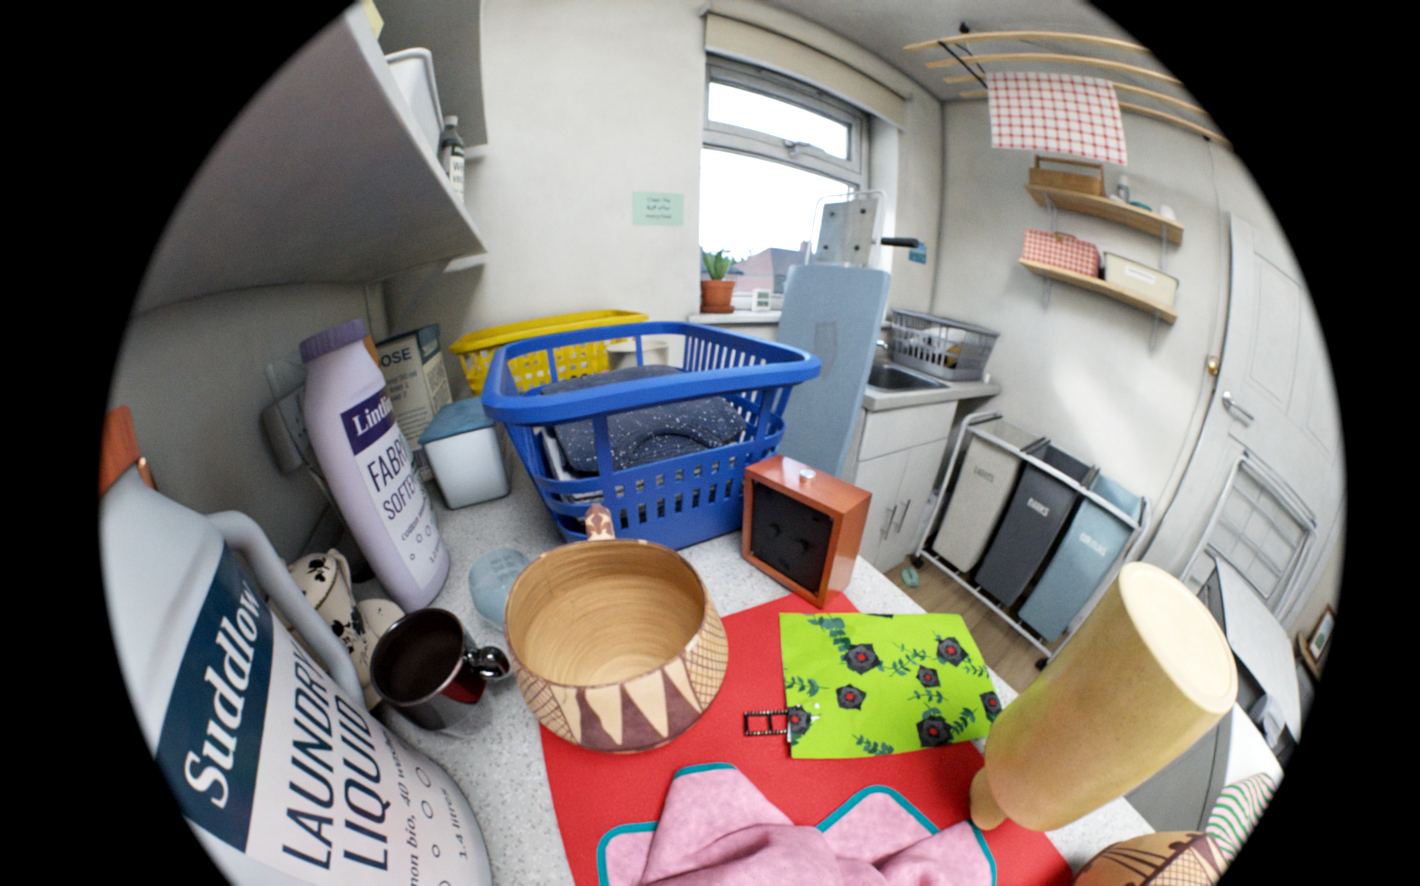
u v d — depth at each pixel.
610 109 0.575
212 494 0.109
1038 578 1.351
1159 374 0.653
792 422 1.110
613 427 0.363
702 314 1.067
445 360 0.752
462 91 0.233
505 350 0.413
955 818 0.148
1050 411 1.152
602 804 0.169
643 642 0.251
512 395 0.356
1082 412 1.017
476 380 0.586
